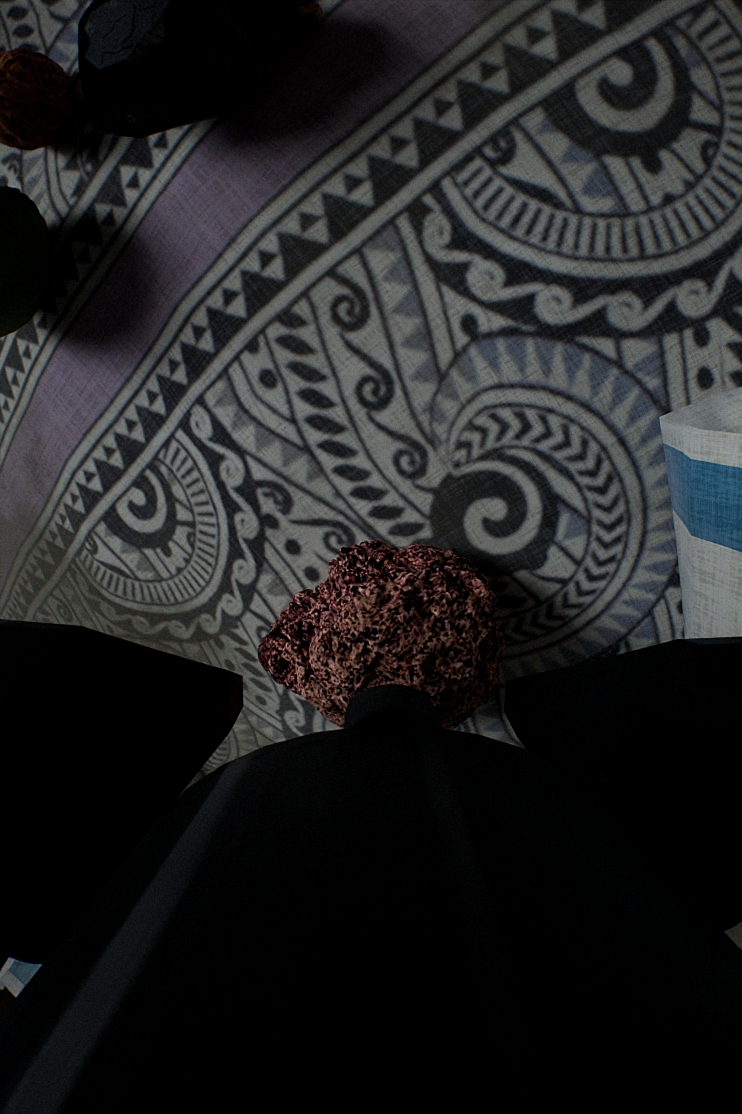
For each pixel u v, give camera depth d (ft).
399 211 0.458
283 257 0.506
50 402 0.677
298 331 0.551
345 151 0.430
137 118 0.359
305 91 0.393
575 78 0.330
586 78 0.327
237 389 0.605
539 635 0.693
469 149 0.402
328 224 0.480
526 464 0.569
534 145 0.382
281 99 0.402
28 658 0.196
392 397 0.574
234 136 0.430
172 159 0.455
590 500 0.570
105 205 0.500
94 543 0.809
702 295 0.421
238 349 0.576
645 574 0.609
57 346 0.621
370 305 0.522
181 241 0.512
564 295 0.462
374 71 0.373
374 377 0.567
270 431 0.624
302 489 0.659
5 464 0.775
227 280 0.532
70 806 0.183
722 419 0.442
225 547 0.743
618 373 0.488
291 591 0.750
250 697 0.914
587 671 0.303
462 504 0.615
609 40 0.298
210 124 0.426
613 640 0.676
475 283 0.479
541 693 0.365
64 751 0.194
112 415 0.674
